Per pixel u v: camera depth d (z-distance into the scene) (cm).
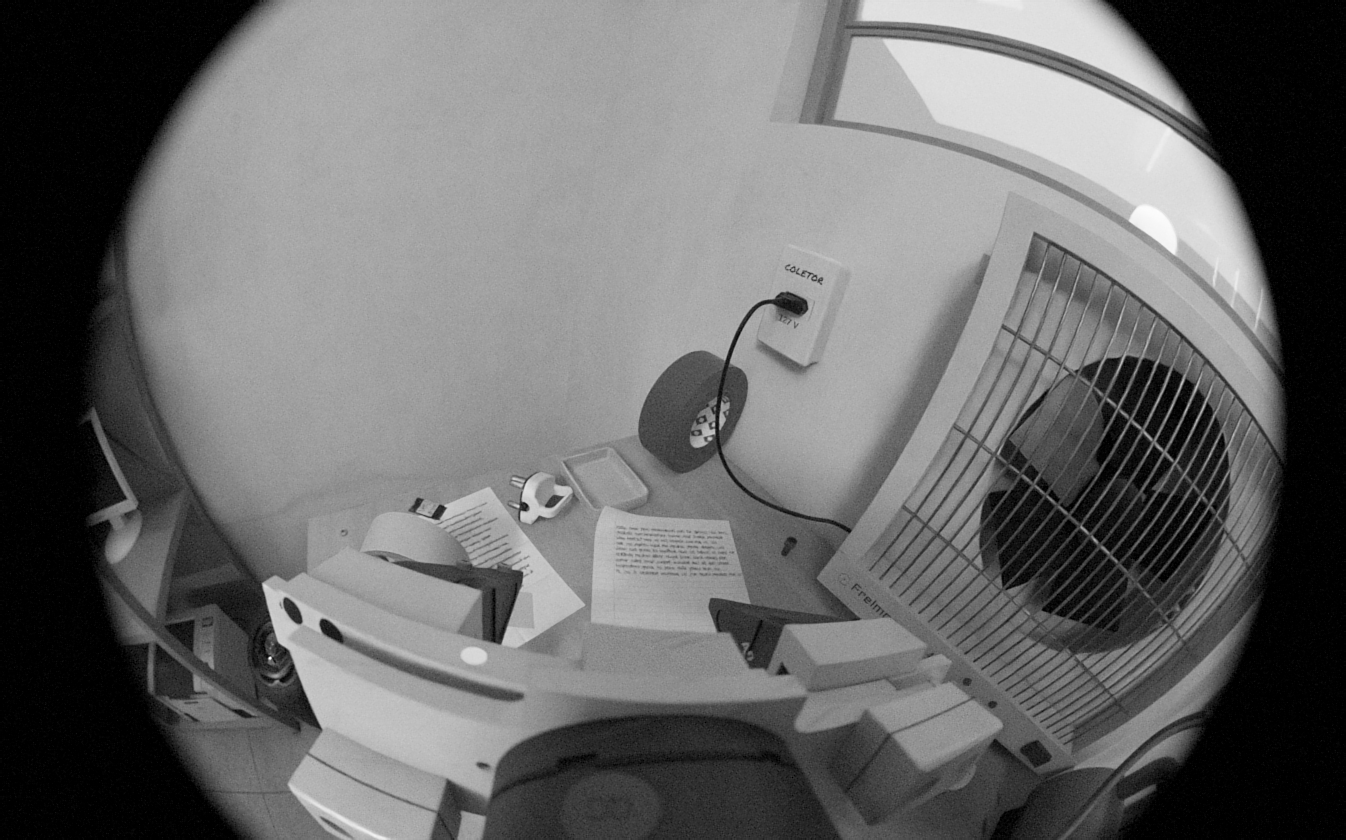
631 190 58.3
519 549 32.4
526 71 42.7
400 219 47.1
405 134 37.7
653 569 34.3
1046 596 21.2
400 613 5.6
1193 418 7.5
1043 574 18.5
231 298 28.0
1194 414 8.1
